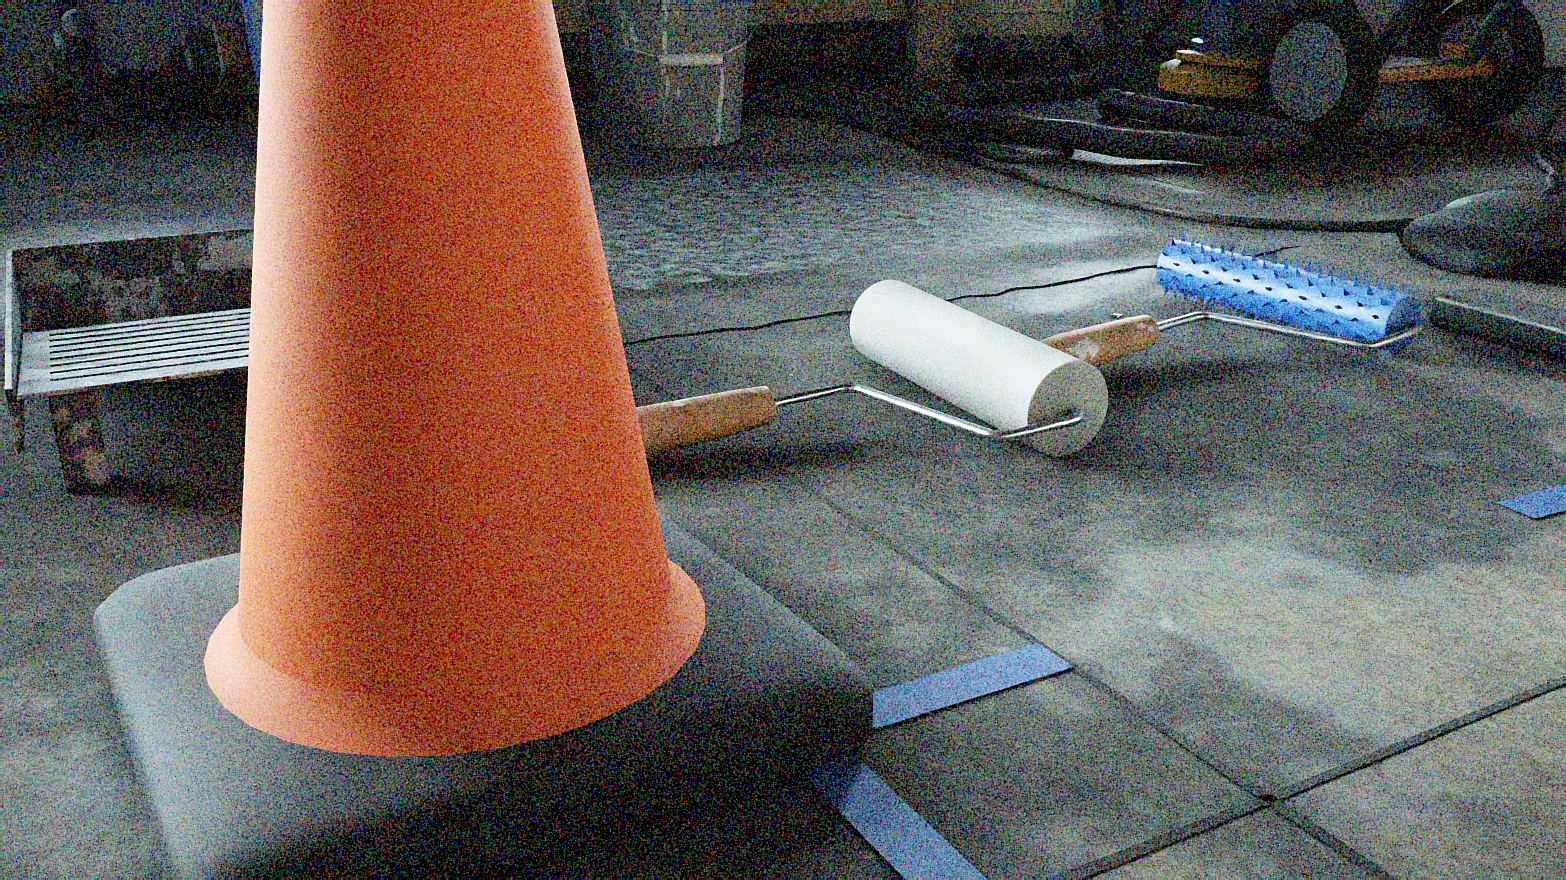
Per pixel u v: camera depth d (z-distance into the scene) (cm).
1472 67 213.7
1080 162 189.6
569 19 239.5
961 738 57.5
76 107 206.1
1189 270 117.9
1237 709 59.7
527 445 51.1
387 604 50.8
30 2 239.2
